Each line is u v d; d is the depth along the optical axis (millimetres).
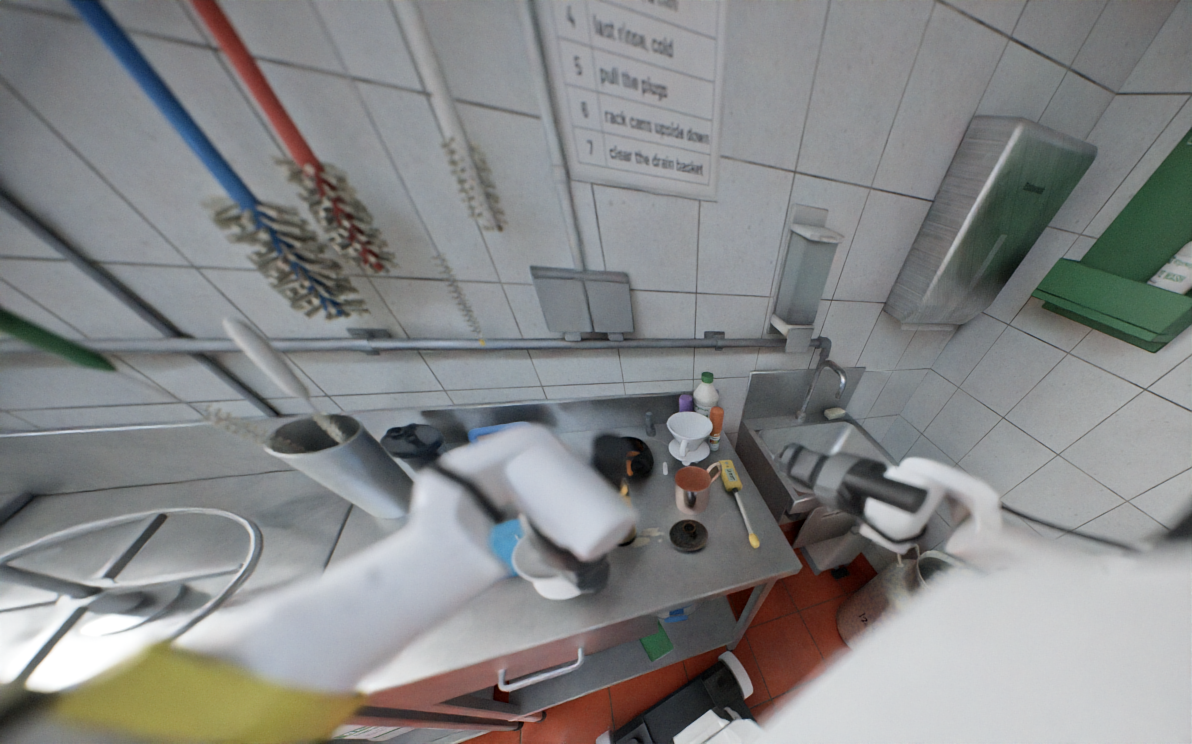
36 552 492
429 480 202
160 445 551
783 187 584
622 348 673
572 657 623
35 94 317
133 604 456
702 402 776
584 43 398
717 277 664
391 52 362
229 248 428
